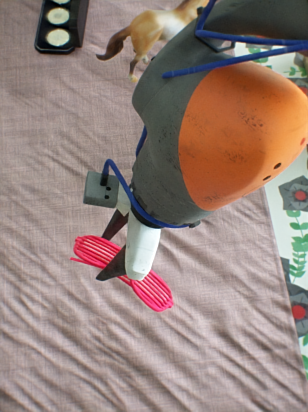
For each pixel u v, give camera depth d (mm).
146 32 1160
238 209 1130
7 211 1132
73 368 1005
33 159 1180
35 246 1101
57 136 1202
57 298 1058
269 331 1030
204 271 1078
